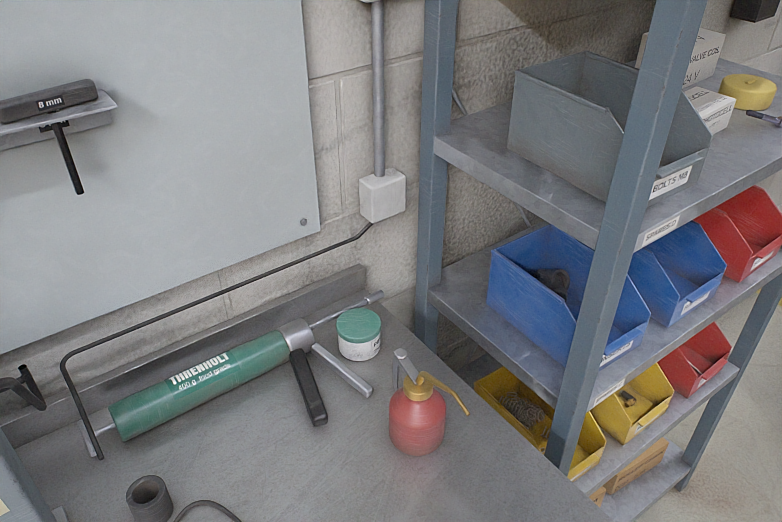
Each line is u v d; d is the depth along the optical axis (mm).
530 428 1338
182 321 947
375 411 906
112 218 774
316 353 963
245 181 864
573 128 839
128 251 810
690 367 1368
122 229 789
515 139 941
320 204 995
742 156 945
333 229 1040
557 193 858
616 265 780
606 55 1252
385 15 892
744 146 971
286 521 770
